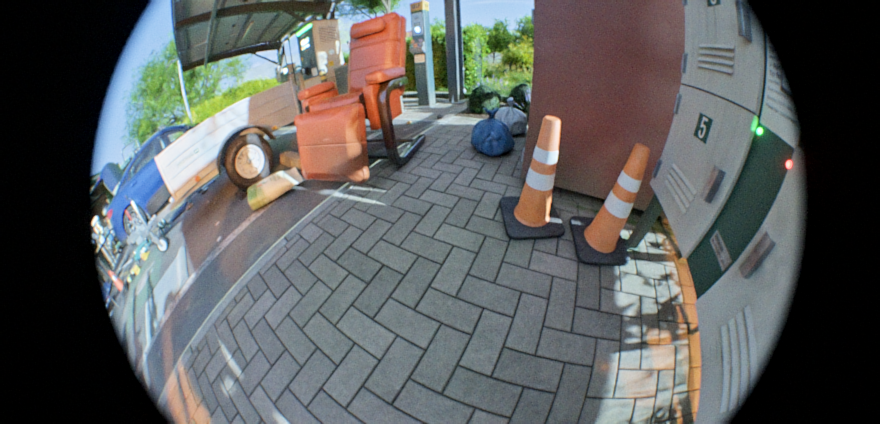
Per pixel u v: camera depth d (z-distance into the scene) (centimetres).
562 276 64.4
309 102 105.4
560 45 59.2
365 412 31.8
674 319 36.6
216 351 29.4
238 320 44.8
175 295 36.1
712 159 20.3
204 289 49.4
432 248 79.3
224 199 120.4
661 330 36.3
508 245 79.0
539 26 58.0
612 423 19.6
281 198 113.2
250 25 173.8
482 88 213.0
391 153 117.7
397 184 116.8
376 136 187.4
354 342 49.6
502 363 44.0
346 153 97.1
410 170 129.0
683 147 33.5
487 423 30.2
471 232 85.0
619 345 39.4
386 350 48.3
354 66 124.5
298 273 68.3
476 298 61.6
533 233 79.2
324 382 37.0
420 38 216.7
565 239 78.2
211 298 47.3
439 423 31.0
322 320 53.7
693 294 39.4
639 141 63.2
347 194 111.6
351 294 62.9
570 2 45.2
